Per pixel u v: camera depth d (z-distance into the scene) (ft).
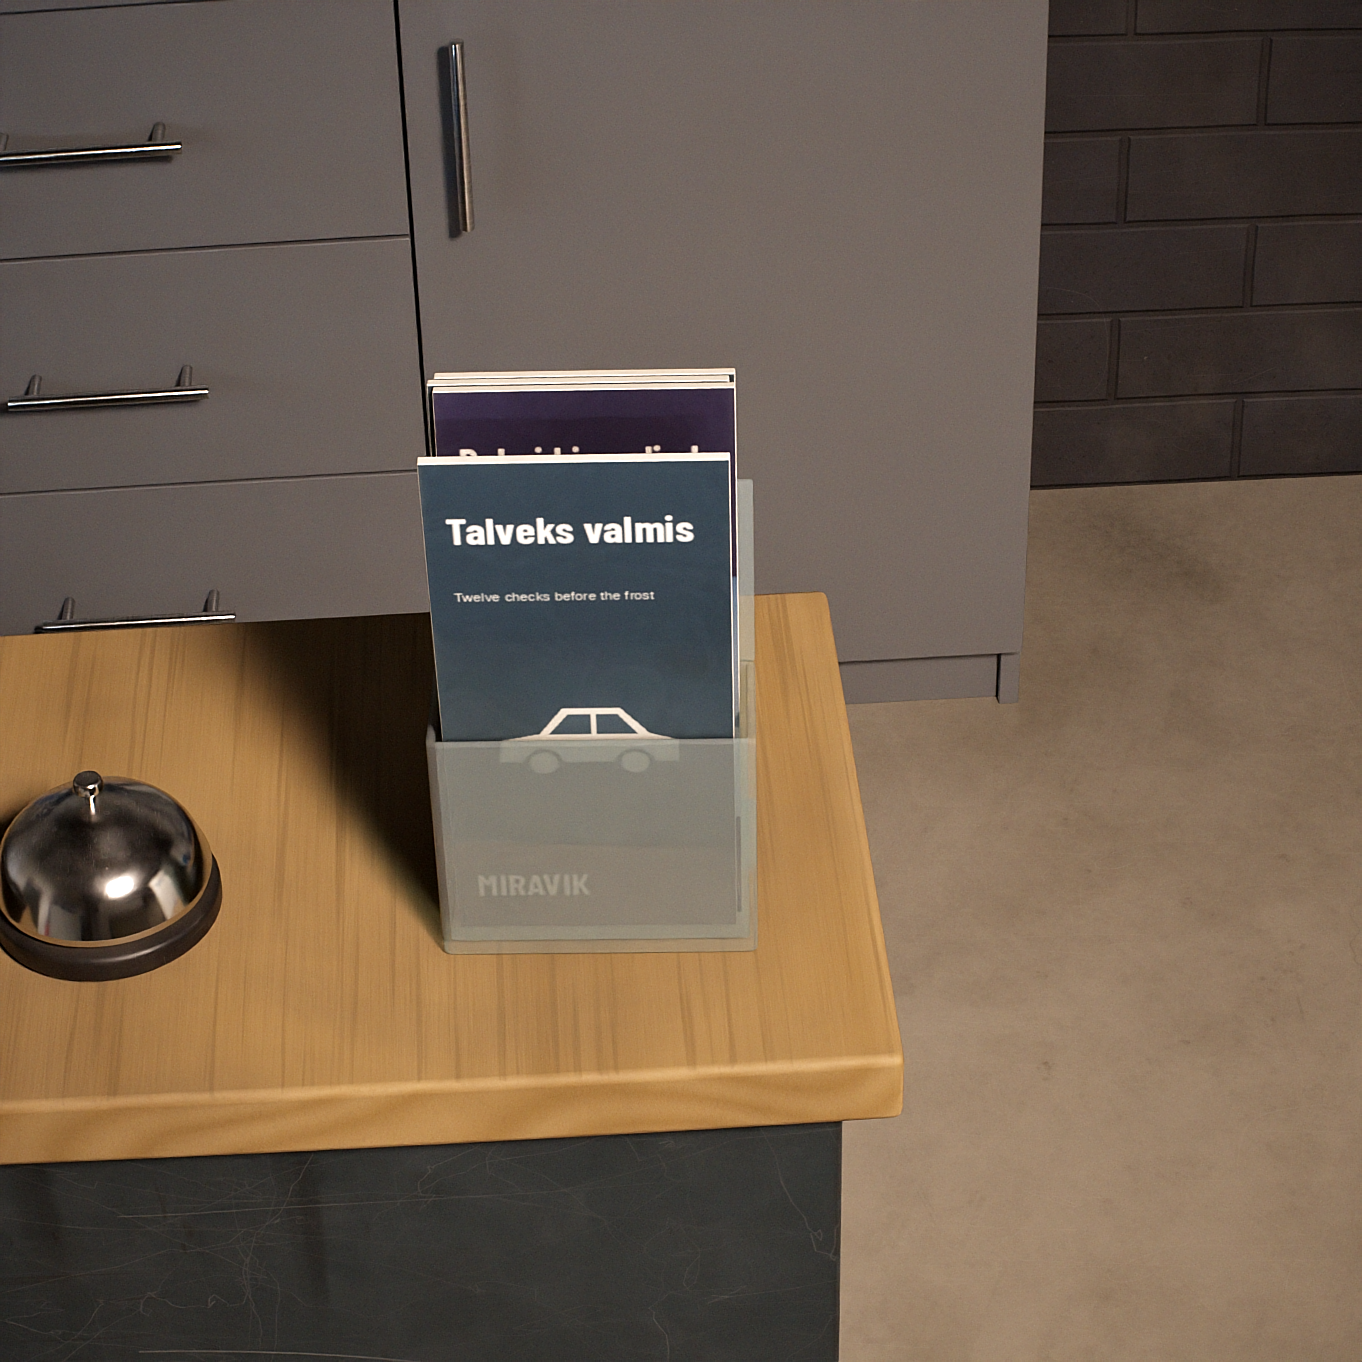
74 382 9.226
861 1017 3.845
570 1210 3.953
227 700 4.353
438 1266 3.996
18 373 9.197
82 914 3.866
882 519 9.673
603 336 9.254
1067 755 9.972
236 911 4.015
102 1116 3.765
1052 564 10.766
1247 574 10.702
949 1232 8.421
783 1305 4.074
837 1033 3.824
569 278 9.138
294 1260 3.976
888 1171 8.601
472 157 8.899
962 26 8.758
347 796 4.189
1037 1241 8.388
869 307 9.252
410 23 8.653
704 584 3.614
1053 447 11.016
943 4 8.716
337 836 4.126
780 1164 3.929
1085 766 9.928
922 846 9.648
